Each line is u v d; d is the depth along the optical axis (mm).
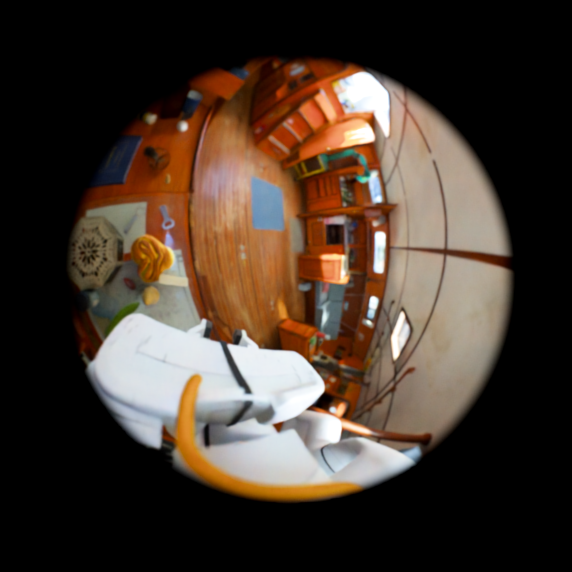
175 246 286
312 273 2331
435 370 210
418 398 204
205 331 111
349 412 1166
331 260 2017
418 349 481
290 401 55
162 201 208
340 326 3383
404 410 235
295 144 1282
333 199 2046
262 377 80
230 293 1317
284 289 2194
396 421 217
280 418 58
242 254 1420
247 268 1492
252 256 1535
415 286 795
